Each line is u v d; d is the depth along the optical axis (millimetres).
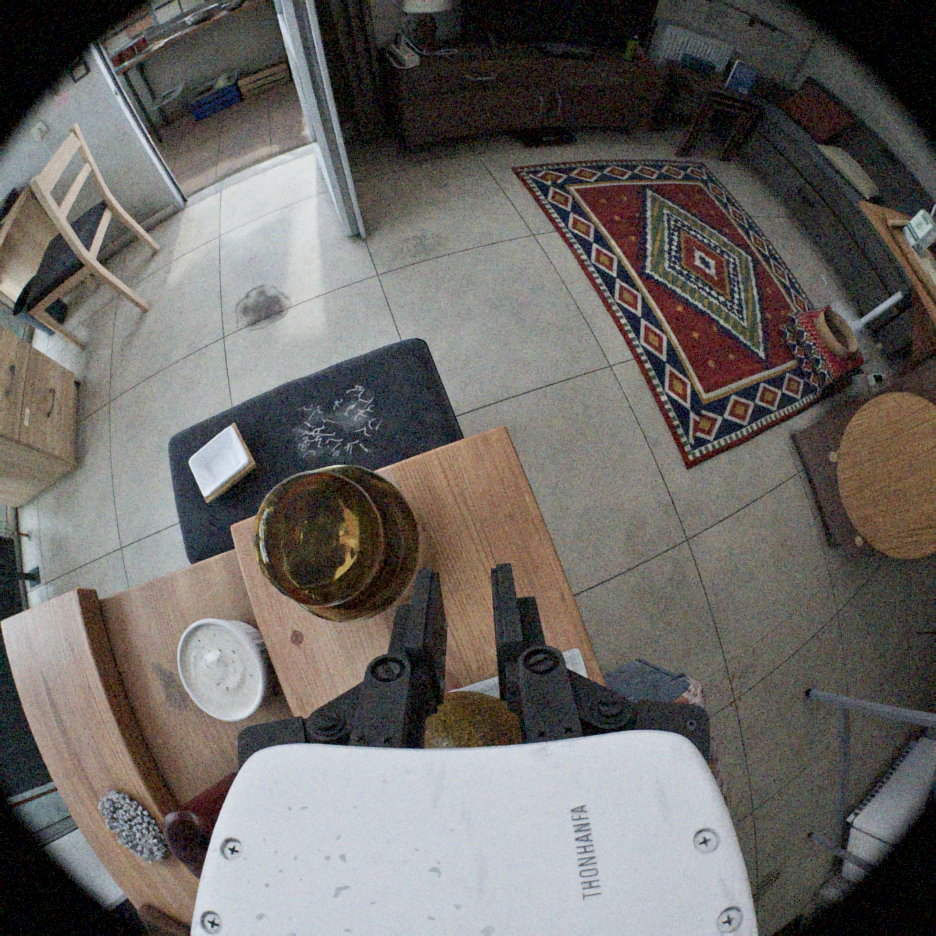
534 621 120
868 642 1046
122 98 696
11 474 876
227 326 1270
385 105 1376
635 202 1452
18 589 870
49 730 226
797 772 930
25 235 837
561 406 1223
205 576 319
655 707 85
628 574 1116
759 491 1181
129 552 1078
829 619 1077
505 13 901
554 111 1351
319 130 851
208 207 1431
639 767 58
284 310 1285
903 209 944
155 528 1102
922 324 676
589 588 1106
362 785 60
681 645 1068
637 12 875
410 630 110
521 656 100
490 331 1275
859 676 1013
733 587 1108
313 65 627
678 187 1507
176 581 316
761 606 1093
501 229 1383
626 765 60
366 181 1445
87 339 1268
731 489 1180
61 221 668
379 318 1279
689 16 927
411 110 1193
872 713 655
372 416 735
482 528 302
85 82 464
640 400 1237
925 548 642
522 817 52
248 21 1233
